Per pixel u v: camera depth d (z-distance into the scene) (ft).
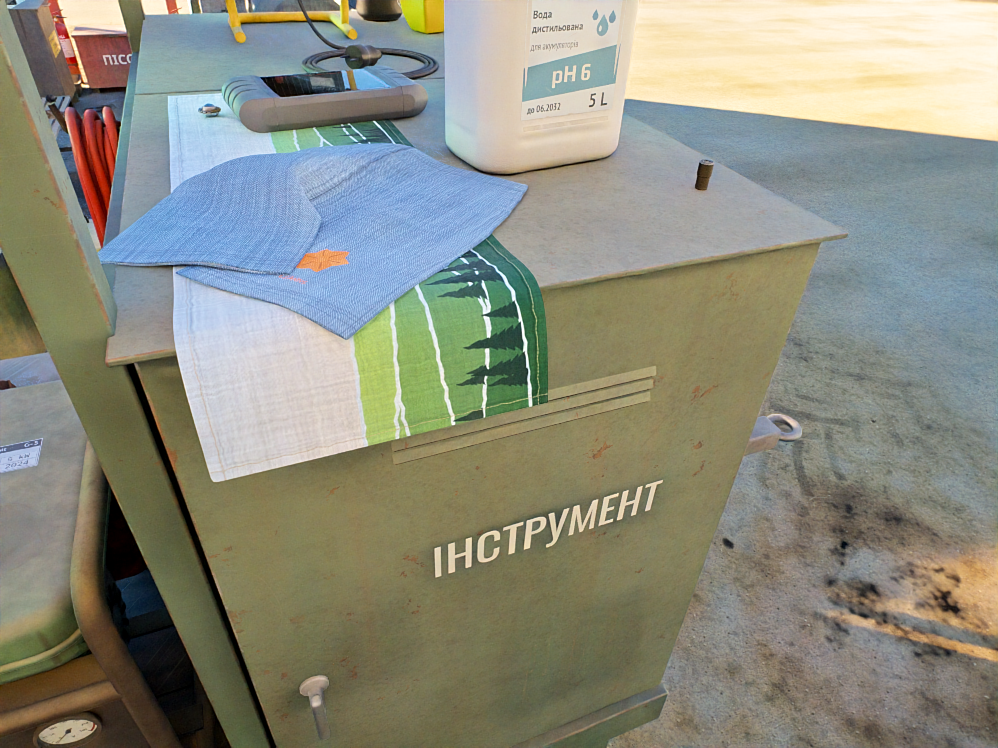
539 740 3.426
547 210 2.037
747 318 2.119
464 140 2.256
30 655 2.130
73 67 21.455
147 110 2.701
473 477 2.050
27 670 2.162
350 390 1.511
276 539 1.876
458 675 2.736
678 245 1.873
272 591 1.996
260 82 2.628
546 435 2.069
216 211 1.892
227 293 1.544
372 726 2.705
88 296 1.335
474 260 1.724
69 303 1.328
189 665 3.674
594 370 1.982
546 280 1.677
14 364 6.088
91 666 2.362
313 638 2.209
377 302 1.508
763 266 2.005
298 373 1.455
